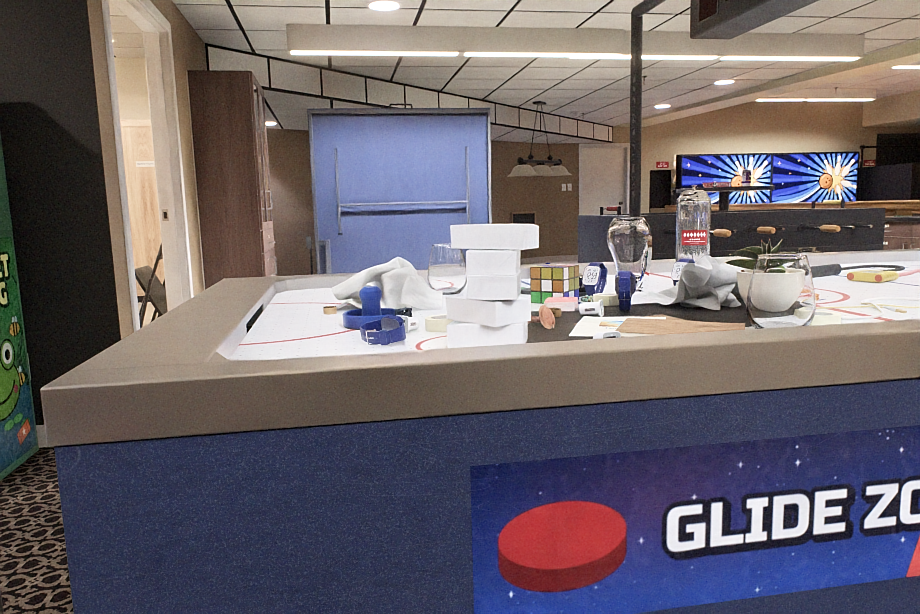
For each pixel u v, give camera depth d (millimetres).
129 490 695
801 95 10852
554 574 789
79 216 2817
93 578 701
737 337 809
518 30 5090
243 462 711
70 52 2728
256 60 5679
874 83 10533
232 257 4747
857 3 4717
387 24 4909
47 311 2846
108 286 2873
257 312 1366
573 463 774
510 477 763
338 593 748
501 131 9519
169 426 688
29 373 2769
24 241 2795
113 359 785
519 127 9185
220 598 726
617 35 5222
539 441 764
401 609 763
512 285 888
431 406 732
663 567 812
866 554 859
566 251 11882
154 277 4661
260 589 733
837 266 1692
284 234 8674
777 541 834
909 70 9524
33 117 2738
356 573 748
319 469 725
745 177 5107
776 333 826
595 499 785
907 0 4681
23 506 2316
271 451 714
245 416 700
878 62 6311
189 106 4567
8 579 1847
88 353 2896
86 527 693
